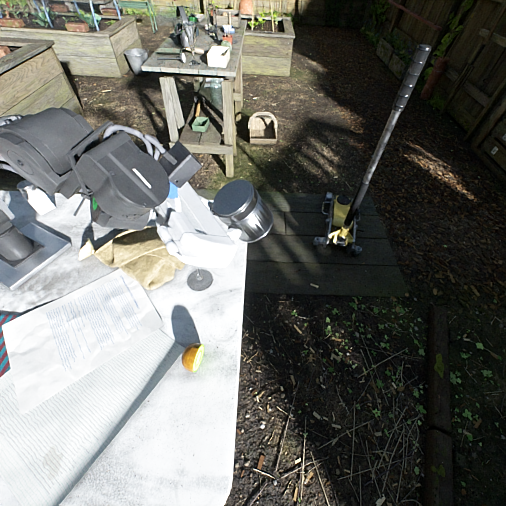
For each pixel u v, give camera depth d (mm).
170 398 503
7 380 502
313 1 5578
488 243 1840
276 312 1423
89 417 473
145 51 3390
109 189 238
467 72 2670
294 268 1614
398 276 1618
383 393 1193
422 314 1458
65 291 633
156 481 428
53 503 403
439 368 1208
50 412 474
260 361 1252
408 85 920
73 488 417
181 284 663
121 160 241
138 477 429
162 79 1694
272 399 1155
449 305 1511
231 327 599
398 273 1633
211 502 416
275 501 953
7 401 481
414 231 1885
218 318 611
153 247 663
